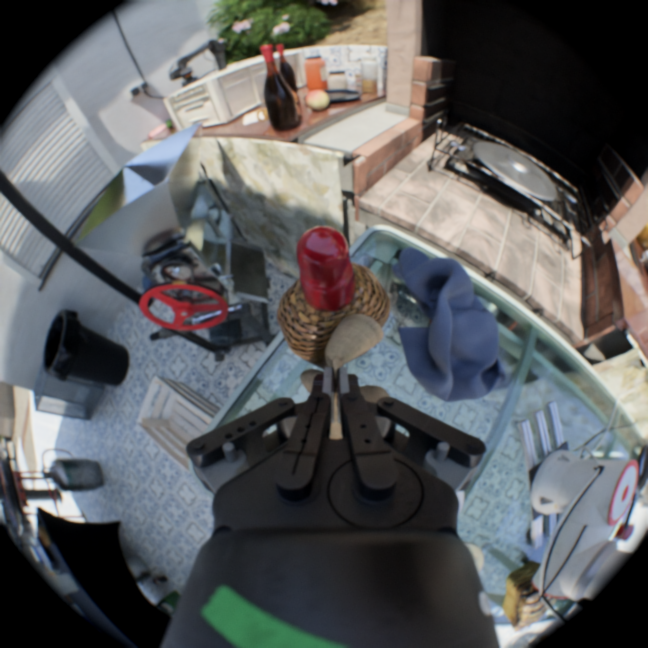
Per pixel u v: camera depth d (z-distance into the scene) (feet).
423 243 1.741
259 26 1.979
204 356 4.345
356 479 0.214
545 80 0.808
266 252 4.393
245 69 1.674
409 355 1.426
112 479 3.355
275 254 4.094
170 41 1.479
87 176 2.443
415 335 1.461
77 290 3.589
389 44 1.146
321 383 0.468
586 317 1.240
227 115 2.005
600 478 0.415
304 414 0.313
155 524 2.965
